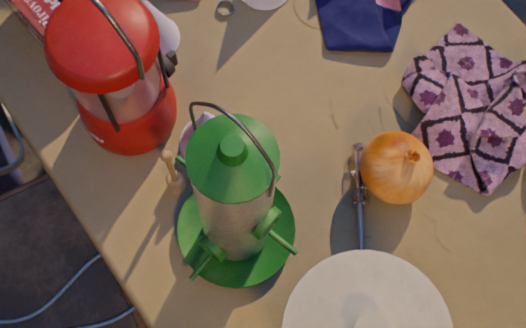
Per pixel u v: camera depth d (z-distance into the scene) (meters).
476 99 0.781
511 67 0.814
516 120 0.749
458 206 0.768
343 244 0.751
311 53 0.830
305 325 0.567
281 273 0.739
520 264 0.747
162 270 0.738
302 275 0.739
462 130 0.769
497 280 0.741
